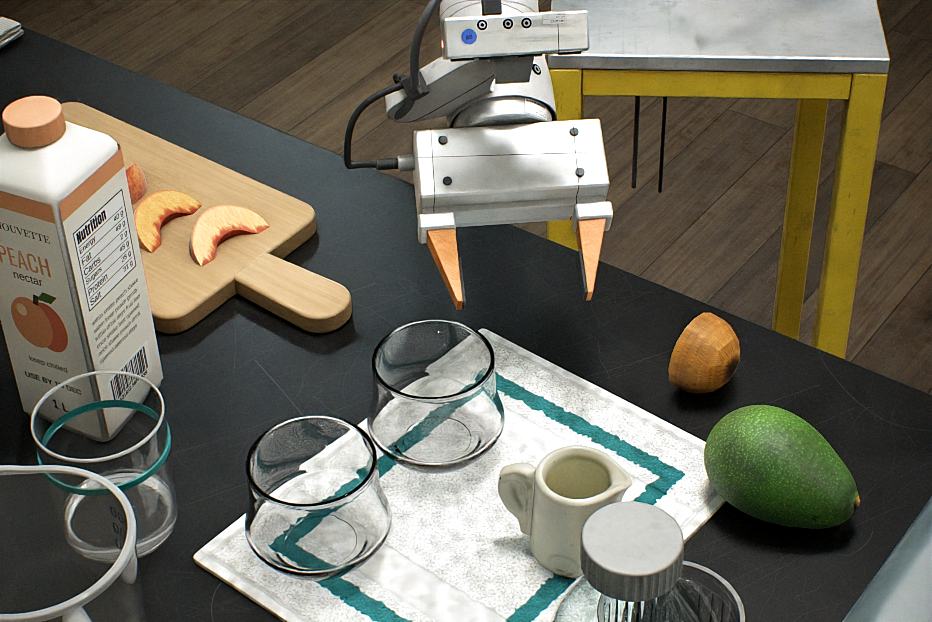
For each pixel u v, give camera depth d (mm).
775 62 1556
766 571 1072
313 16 3458
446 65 1121
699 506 1111
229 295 1290
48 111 1058
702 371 1166
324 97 3223
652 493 1121
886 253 2813
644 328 1255
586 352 1236
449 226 1133
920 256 2805
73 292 1093
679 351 1168
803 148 1987
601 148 1148
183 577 1080
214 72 3302
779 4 1626
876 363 2605
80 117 1461
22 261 1093
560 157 1144
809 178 2013
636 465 1141
